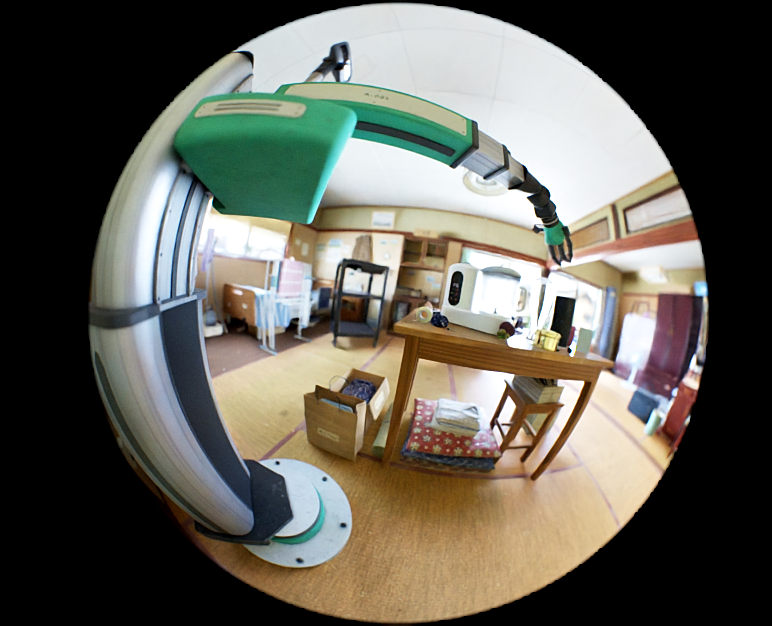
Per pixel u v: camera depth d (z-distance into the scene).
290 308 2.172
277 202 0.255
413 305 2.824
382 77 0.528
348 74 0.246
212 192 0.156
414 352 0.534
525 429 0.896
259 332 1.659
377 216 3.107
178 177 0.062
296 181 0.189
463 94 0.603
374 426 0.915
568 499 0.263
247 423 0.625
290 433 0.691
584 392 0.422
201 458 0.112
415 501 0.461
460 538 0.269
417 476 0.598
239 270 1.927
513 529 0.245
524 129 0.728
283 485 0.318
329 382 1.287
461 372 1.882
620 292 2.080
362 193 2.691
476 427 0.686
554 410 0.567
